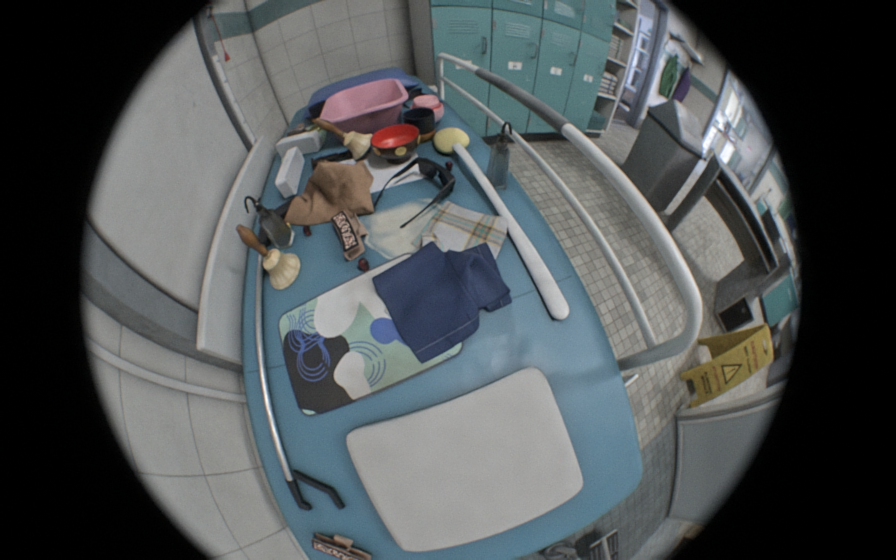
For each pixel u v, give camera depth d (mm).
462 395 307
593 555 257
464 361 338
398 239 436
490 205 464
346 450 278
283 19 431
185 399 226
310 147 592
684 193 1312
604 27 494
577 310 360
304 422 295
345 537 192
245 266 452
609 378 303
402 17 726
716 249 1018
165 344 209
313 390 319
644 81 1191
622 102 1992
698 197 661
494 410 284
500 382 301
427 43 740
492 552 179
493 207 461
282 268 386
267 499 285
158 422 114
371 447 264
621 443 246
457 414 285
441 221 438
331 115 591
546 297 362
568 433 273
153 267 173
